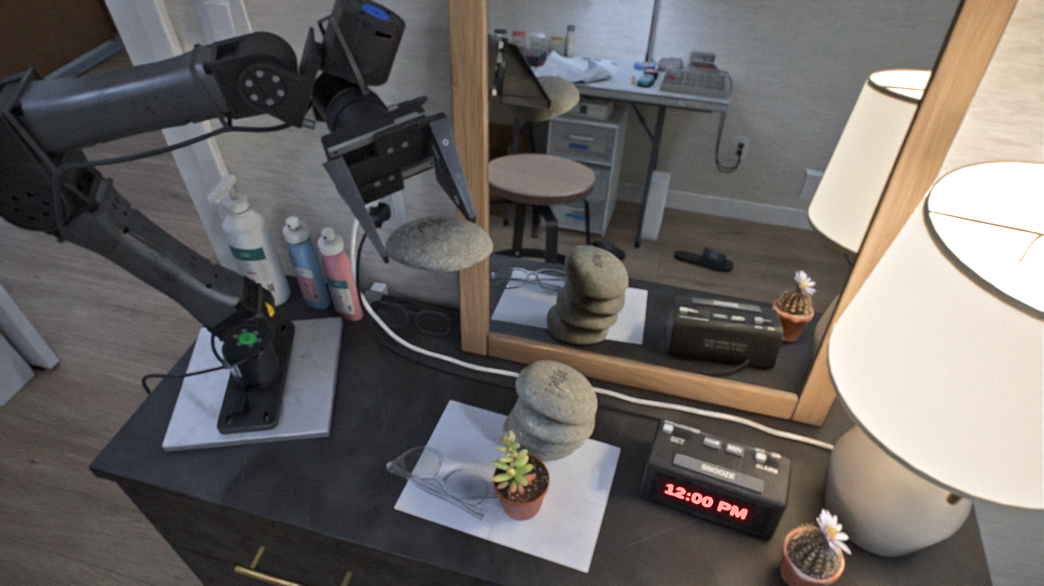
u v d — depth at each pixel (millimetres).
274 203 1002
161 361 2018
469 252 570
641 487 776
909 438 535
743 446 762
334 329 970
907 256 520
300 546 835
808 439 837
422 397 896
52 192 614
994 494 515
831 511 751
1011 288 519
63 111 584
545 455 807
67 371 1992
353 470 816
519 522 765
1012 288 518
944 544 743
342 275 932
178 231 2478
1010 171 563
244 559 937
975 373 475
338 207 970
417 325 974
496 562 732
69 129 594
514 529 759
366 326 992
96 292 2241
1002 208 594
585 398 755
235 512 786
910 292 510
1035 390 454
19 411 1887
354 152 604
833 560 662
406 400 893
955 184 565
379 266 1034
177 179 2726
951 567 725
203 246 2413
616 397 894
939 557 733
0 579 1541
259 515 776
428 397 896
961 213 601
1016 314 440
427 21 731
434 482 803
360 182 618
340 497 790
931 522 657
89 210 665
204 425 849
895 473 651
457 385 911
